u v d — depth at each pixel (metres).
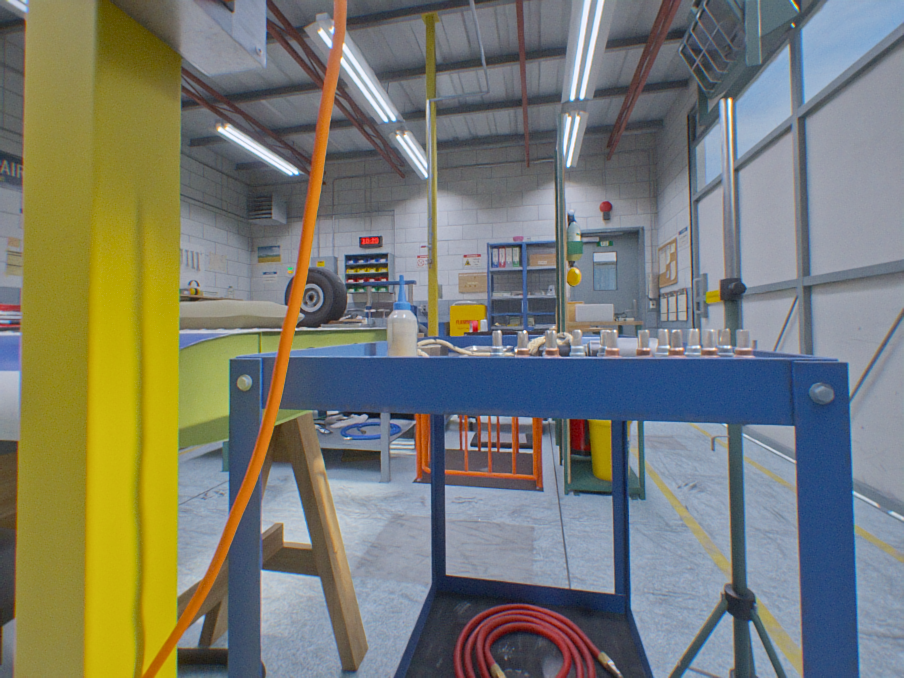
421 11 2.868
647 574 1.322
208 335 0.416
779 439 2.514
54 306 0.241
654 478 2.142
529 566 1.373
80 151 0.240
